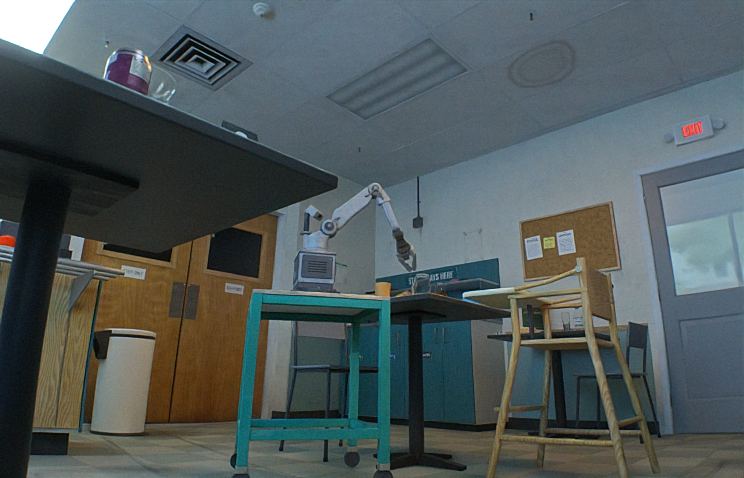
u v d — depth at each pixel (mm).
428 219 5522
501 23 3316
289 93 4159
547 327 2227
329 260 2114
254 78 3966
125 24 3356
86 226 1153
